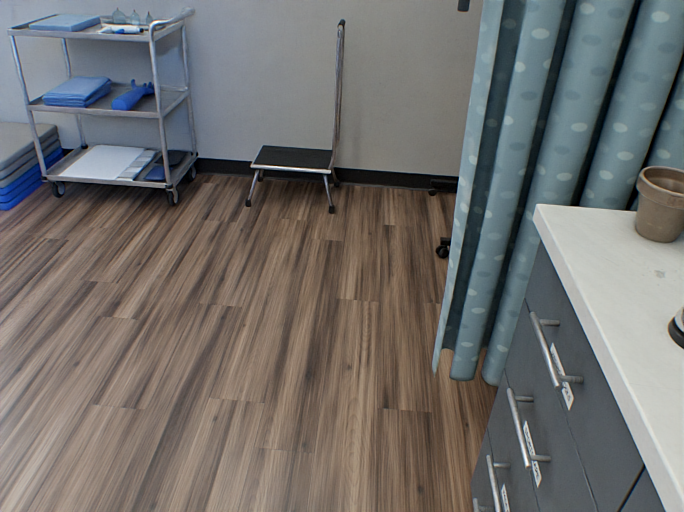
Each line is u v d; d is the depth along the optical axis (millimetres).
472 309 1251
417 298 2258
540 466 908
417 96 2870
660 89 957
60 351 1887
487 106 1122
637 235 902
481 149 1172
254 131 3035
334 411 1726
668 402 583
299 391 1791
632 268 813
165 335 1988
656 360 640
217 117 3006
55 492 1432
